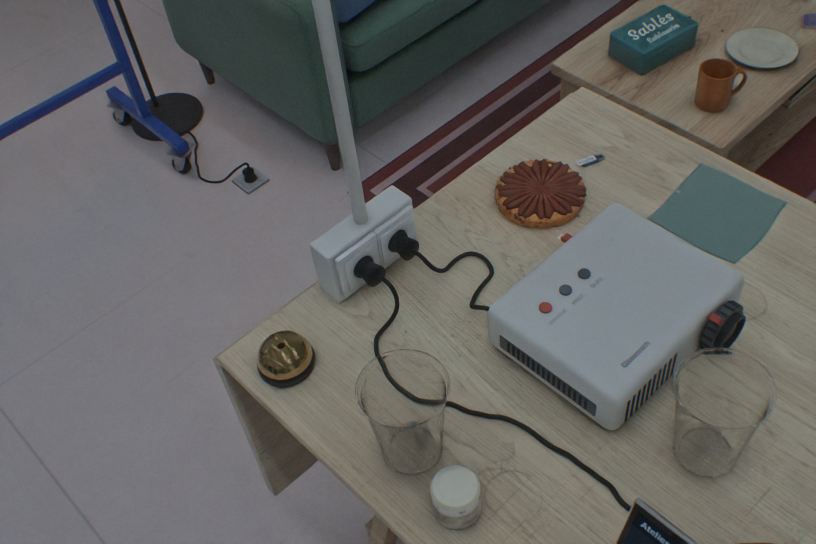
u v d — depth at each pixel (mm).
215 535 1949
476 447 1195
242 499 2000
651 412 1208
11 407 2222
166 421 2155
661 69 2201
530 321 1203
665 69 2200
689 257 1253
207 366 2253
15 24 3402
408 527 1129
